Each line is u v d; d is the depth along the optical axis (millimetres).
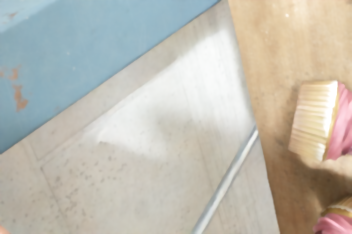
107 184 755
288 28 528
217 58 845
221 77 859
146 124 779
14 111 443
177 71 797
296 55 539
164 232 847
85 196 734
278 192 664
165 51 774
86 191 734
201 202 888
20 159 660
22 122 449
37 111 456
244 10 552
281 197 665
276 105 591
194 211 882
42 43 447
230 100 884
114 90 730
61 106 470
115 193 767
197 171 867
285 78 563
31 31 438
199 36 811
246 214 972
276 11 527
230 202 936
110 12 483
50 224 707
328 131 475
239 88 892
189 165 853
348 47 496
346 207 561
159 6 517
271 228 1031
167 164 821
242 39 574
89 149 723
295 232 682
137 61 745
